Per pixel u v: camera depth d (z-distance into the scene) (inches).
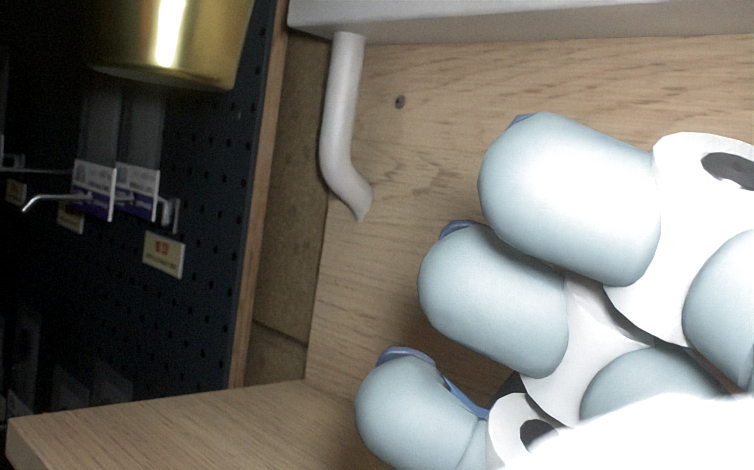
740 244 3.73
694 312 3.92
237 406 14.53
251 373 20.15
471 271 5.22
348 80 14.60
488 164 4.52
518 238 4.46
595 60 11.76
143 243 23.12
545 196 4.21
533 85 12.63
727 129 10.20
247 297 19.85
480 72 13.51
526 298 5.14
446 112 14.10
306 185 18.67
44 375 29.20
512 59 12.99
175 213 21.42
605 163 4.15
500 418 5.68
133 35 9.78
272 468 11.94
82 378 26.32
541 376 5.35
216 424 13.45
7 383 32.62
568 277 5.20
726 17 9.30
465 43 13.81
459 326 5.31
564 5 10.02
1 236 34.16
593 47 11.80
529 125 4.42
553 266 12.19
